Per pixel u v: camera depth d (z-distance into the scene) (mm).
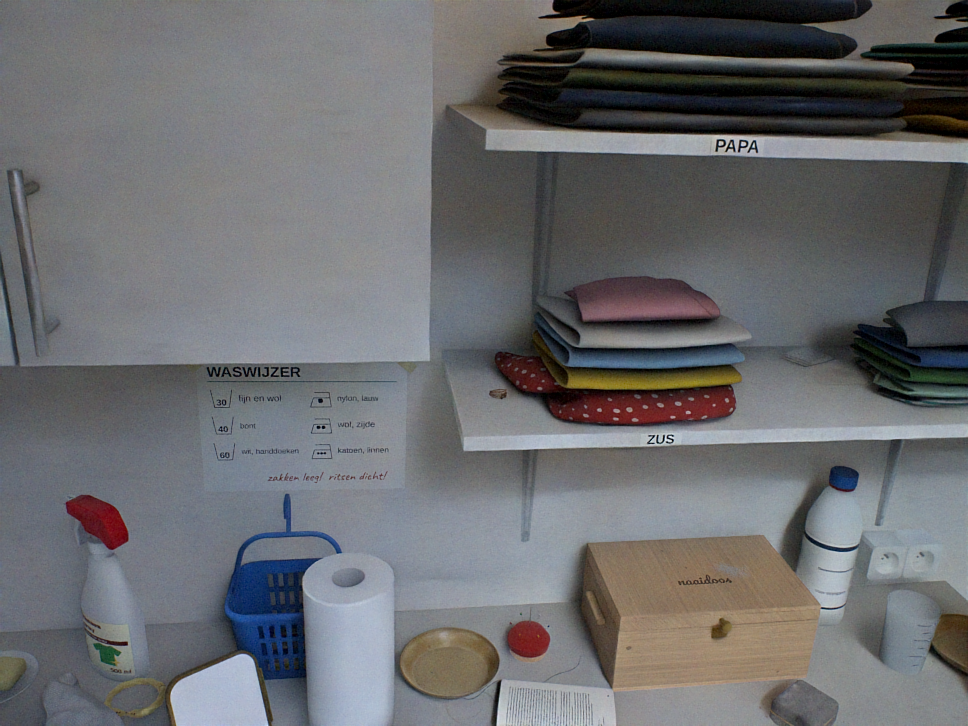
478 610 1353
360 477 1256
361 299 821
